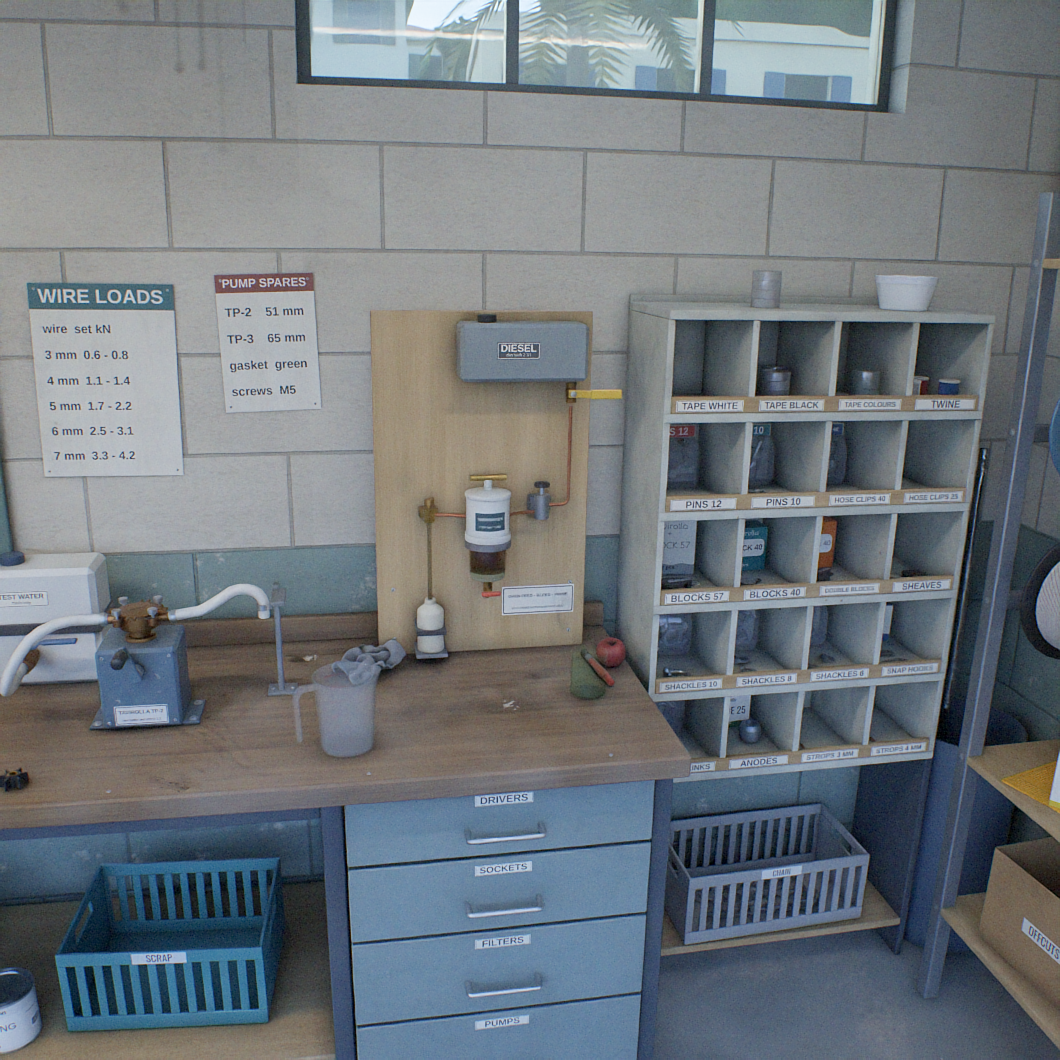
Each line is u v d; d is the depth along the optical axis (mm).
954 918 2347
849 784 2805
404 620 2269
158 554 2262
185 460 2215
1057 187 2416
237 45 1999
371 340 2081
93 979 2167
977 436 2232
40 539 2203
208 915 2407
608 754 1859
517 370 2060
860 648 2408
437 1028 1961
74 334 2094
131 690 1882
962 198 2379
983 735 2259
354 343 2212
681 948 2482
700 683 2274
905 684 2551
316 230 2130
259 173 2077
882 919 2588
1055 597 2048
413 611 2267
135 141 2014
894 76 2329
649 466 2192
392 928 1875
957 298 2449
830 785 2793
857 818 2813
